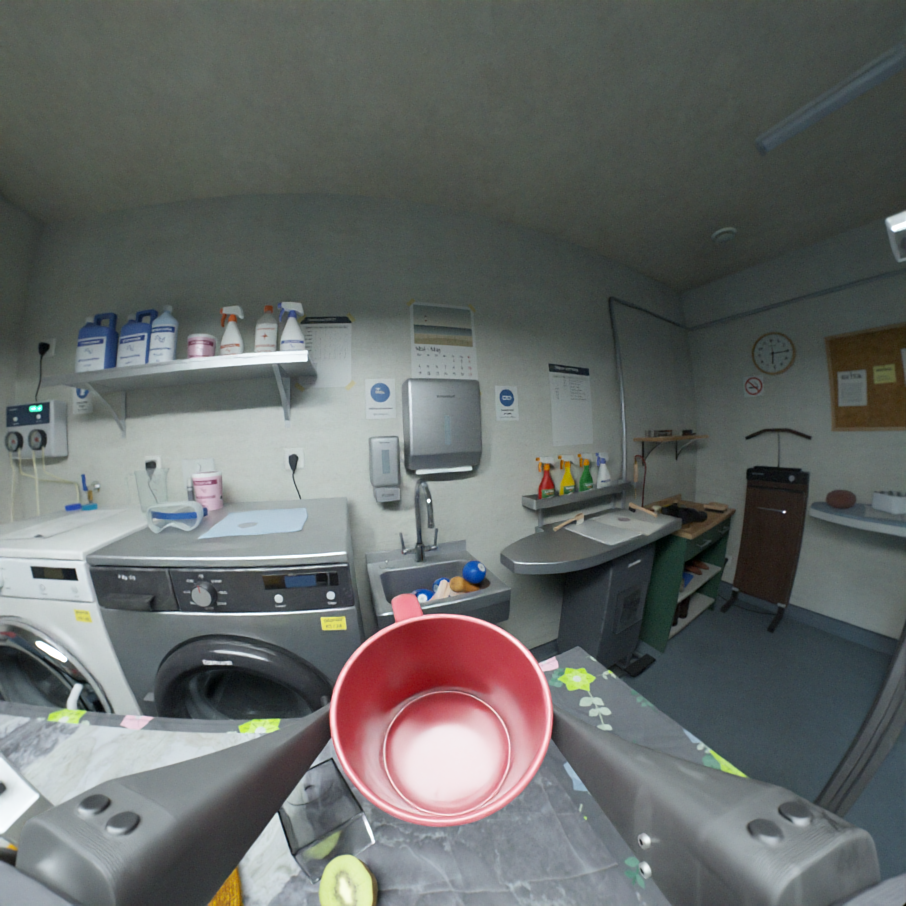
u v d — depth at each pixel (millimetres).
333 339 1080
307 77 486
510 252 1313
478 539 1283
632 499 1607
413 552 1128
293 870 121
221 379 922
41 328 644
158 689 350
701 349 1759
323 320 1064
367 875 115
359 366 1116
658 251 1365
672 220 1064
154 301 834
